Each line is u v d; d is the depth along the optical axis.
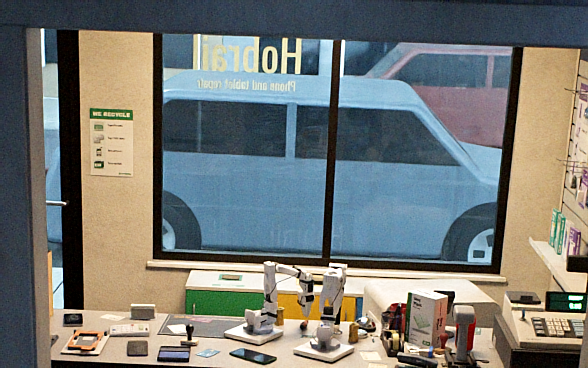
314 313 5.638
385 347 4.134
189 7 2.077
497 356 4.129
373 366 3.979
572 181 5.042
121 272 5.944
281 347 4.142
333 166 5.768
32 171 2.214
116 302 5.999
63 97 5.711
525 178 5.698
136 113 5.673
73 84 5.668
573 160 5.382
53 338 4.097
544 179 5.695
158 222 5.900
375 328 4.359
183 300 5.980
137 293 5.978
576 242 4.998
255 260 5.945
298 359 4.023
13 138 2.168
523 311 3.986
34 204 2.243
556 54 5.497
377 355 4.092
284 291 5.605
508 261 5.840
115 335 4.190
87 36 5.561
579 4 2.062
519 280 5.870
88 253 5.918
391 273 5.866
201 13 2.079
